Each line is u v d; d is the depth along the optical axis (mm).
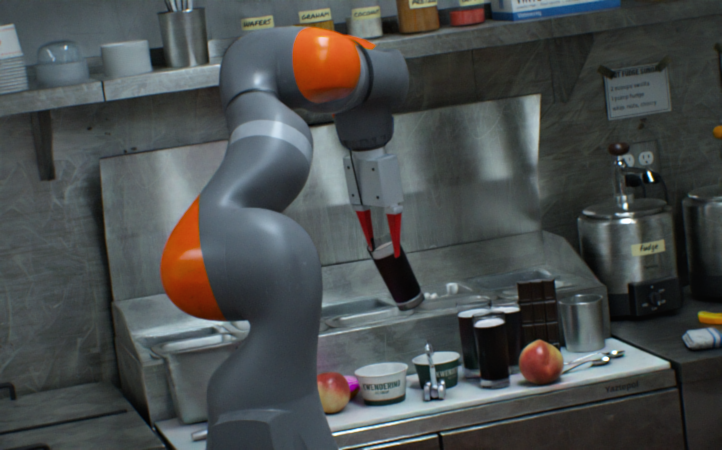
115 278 4198
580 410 3808
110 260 4186
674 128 4545
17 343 4210
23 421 3950
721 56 4549
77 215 4212
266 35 3354
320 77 3318
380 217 4330
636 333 4149
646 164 4529
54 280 4215
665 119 4537
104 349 4260
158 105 4230
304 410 3097
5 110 3890
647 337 4101
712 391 3887
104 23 4192
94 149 4205
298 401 3090
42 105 3907
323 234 4303
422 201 4349
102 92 3935
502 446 3775
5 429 3901
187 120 4250
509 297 4129
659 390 3865
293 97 3341
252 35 3376
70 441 3743
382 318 4067
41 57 4166
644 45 4503
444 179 4345
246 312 3068
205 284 3054
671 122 4542
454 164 4334
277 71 3322
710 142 4573
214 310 3080
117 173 4104
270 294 3042
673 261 4282
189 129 4253
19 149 4164
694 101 4551
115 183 4114
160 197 4161
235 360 3094
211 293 3058
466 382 3914
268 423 3018
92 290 4239
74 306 4233
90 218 4220
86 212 4216
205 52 4056
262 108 3245
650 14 4218
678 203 4570
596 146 4501
